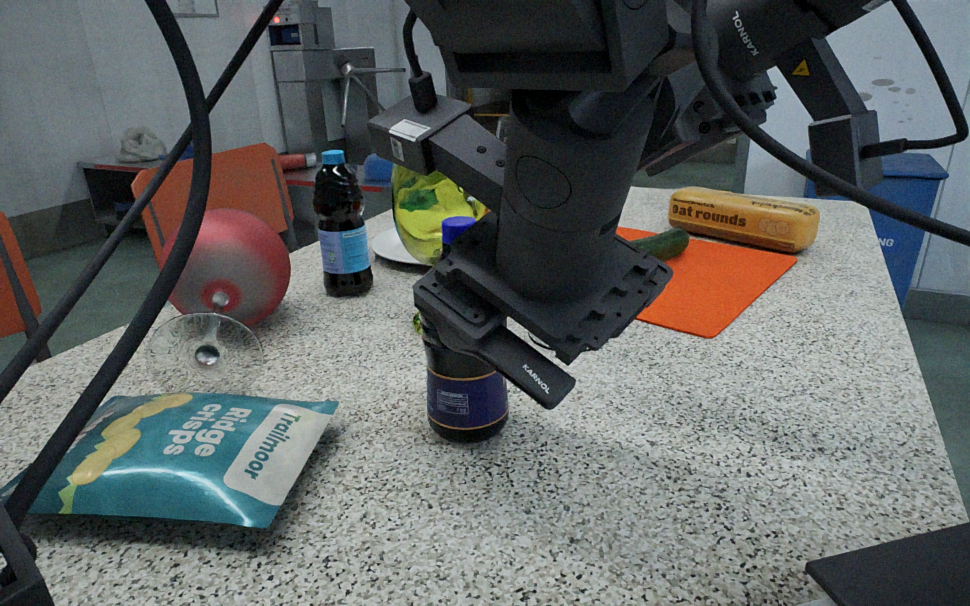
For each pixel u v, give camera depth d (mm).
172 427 412
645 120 246
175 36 165
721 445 447
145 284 2884
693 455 438
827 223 945
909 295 2282
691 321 633
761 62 356
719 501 394
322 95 5137
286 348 611
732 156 5057
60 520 396
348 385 541
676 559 352
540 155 243
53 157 3322
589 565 350
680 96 276
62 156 3362
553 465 432
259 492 377
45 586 103
